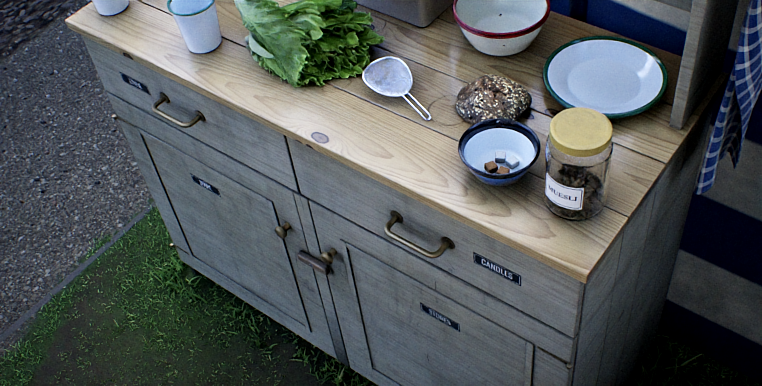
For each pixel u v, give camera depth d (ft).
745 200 5.143
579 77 4.610
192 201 6.275
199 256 6.990
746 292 5.668
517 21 4.970
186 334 7.144
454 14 4.733
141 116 5.833
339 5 4.841
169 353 7.030
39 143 8.957
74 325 7.309
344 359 6.450
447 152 4.341
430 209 4.293
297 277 5.967
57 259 7.837
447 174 4.238
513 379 4.943
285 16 4.676
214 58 5.046
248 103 4.741
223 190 5.777
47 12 10.631
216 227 6.314
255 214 5.704
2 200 8.430
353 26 4.848
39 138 9.011
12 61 10.000
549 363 4.560
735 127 4.521
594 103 4.462
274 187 5.250
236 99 4.774
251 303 6.945
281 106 4.698
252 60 4.998
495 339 4.760
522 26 4.934
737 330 5.966
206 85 4.883
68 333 7.257
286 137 4.742
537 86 4.614
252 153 5.132
